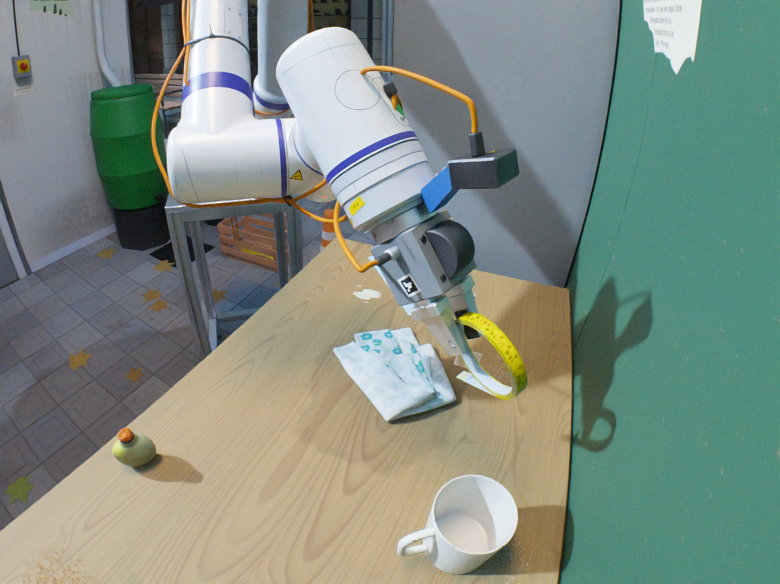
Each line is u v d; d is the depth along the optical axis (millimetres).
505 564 257
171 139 425
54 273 2059
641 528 166
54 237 2172
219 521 313
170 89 5499
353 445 420
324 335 622
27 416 1104
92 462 356
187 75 484
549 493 325
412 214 332
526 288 720
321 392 505
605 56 599
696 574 99
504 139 739
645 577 132
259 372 539
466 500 310
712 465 131
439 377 507
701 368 183
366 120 338
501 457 384
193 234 1484
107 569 238
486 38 698
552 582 228
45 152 2061
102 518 290
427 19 742
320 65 353
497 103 726
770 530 75
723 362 161
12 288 1857
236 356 568
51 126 2075
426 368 530
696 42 272
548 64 656
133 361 1493
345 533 308
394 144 335
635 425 247
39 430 1061
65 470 937
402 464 390
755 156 173
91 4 2161
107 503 309
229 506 333
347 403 486
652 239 338
